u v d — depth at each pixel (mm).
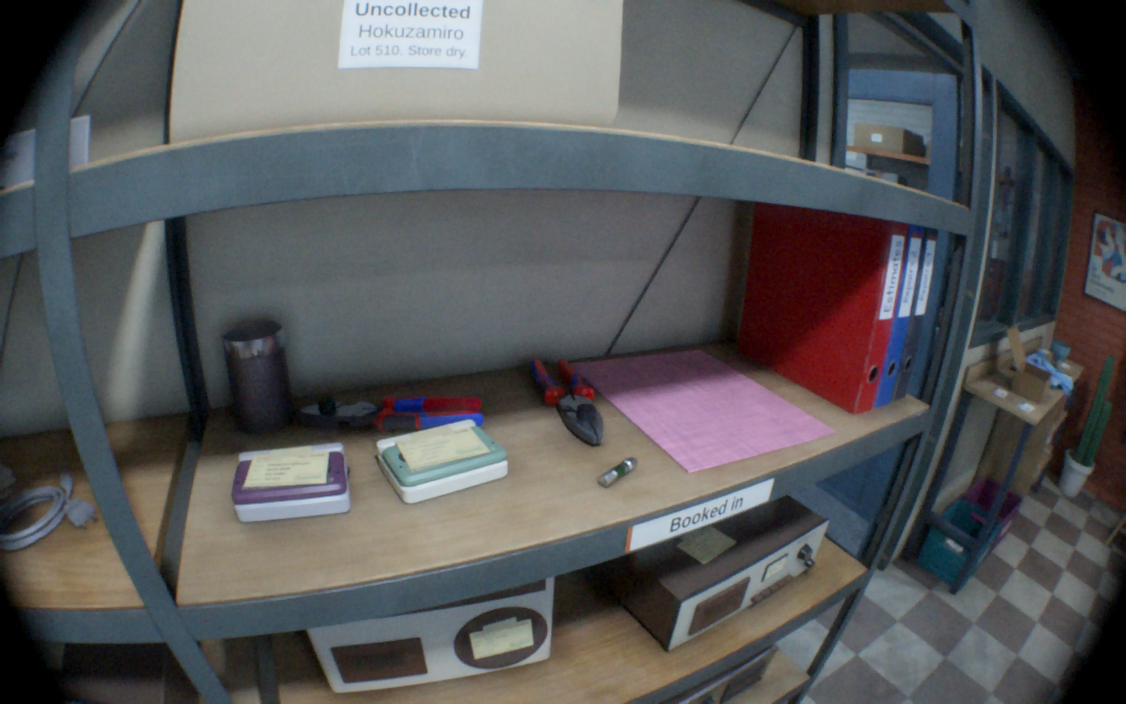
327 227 652
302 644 698
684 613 717
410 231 706
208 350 627
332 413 630
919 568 2016
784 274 833
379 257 699
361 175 299
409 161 309
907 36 2415
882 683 1448
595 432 632
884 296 670
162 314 578
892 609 1800
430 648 641
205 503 459
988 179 1403
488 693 667
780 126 917
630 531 512
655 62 764
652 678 704
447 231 729
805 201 467
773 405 753
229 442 575
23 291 446
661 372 851
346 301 699
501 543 465
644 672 715
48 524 343
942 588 1862
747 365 906
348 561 421
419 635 625
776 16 823
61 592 284
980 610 1676
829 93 945
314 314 684
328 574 402
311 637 571
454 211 723
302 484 463
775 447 638
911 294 707
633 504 529
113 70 419
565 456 610
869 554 922
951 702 1271
